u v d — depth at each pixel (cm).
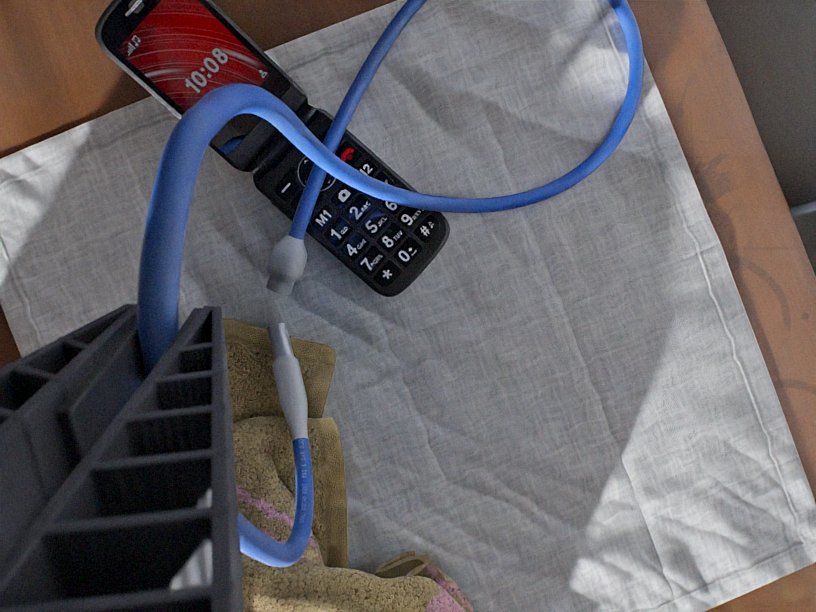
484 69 26.9
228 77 24.6
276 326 25.0
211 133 10.8
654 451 27.2
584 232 27.1
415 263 25.9
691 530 27.2
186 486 6.5
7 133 26.5
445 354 26.8
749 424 27.3
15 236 26.4
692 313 27.2
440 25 26.8
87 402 8.2
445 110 26.9
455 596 25.9
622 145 27.1
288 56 26.7
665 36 27.2
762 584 27.4
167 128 26.5
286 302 26.7
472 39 26.9
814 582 27.5
